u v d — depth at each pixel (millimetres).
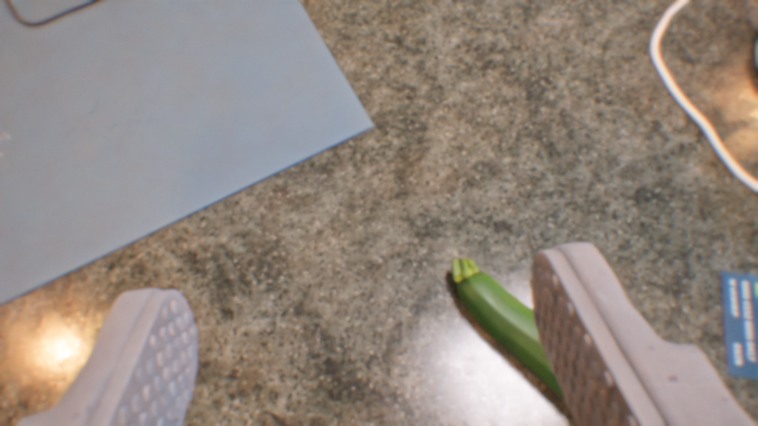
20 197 535
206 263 499
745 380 431
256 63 576
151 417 100
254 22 597
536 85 545
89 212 524
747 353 437
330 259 492
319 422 441
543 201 499
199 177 530
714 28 556
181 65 582
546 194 501
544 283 116
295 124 545
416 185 514
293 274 489
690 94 529
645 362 85
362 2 601
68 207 527
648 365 84
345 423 439
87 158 547
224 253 502
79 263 505
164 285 494
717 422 75
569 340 104
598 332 92
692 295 458
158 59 587
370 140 535
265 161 531
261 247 501
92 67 590
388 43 578
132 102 569
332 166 527
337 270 488
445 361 452
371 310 472
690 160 504
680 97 522
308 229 505
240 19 600
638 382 83
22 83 588
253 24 596
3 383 471
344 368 456
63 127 563
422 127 537
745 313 448
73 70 590
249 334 472
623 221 486
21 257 511
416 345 459
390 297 475
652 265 470
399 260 487
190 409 452
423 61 566
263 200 519
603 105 532
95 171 540
